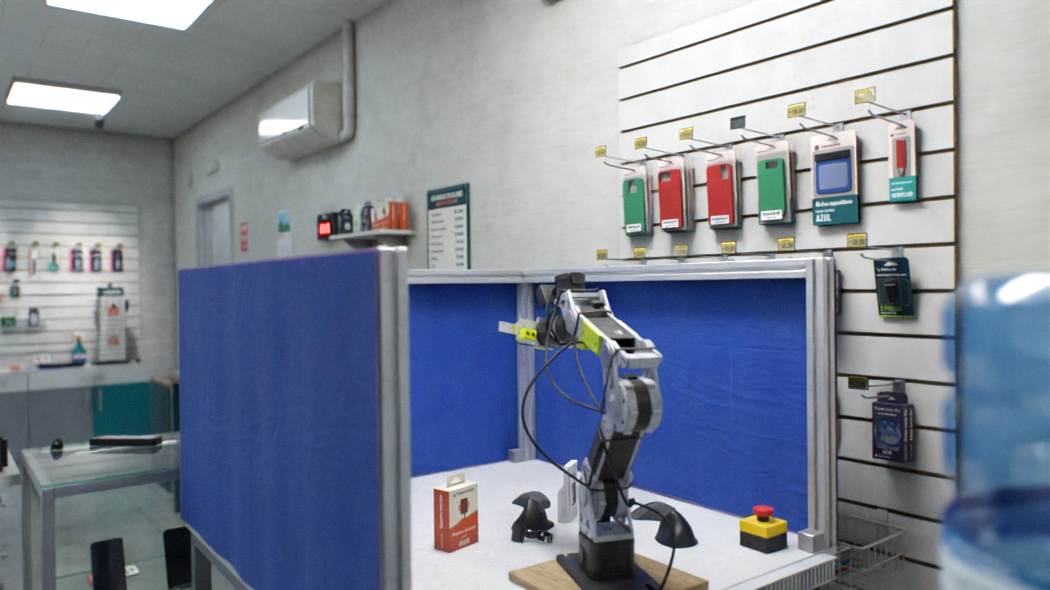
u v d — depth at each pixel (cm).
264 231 505.1
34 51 436.4
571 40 261.7
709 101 213.6
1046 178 151.0
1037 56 151.9
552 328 152.7
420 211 343.9
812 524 157.5
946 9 164.8
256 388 135.6
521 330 156.3
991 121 158.6
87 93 513.2
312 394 113.7
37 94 514.2
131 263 666.6
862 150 178.8
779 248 176.6
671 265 187.4
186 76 491.2
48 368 598.6
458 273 222.3
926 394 168.1
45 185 629.2
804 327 163.3
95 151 651.3
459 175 318.2
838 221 181.7
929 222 167.0
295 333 119.6
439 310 223.5
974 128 161.2
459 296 228.0
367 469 99.7
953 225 163.1
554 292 158.4
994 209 158.4
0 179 610.6
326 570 110.6
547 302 153.5
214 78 496.7
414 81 346.5
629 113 238.0
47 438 594.2
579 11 258.2
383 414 96.9
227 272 149.3
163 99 549.5
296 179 459.7
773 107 197.4
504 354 237.7
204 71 480.6
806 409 163.1
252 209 523.2
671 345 194.1
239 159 543.6
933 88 165.9
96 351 651.7
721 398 181.5
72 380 604.5
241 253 543.1
